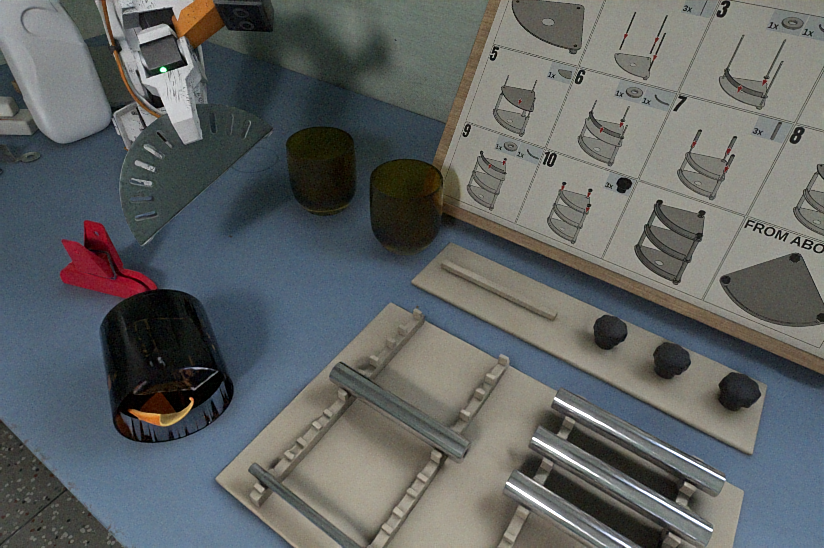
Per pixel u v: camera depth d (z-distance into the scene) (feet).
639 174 1.710
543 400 1.446
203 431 1.372
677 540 1.119
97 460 1.308
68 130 2.355
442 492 1.253
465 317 1.685
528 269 1.858
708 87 1.599
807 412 1.457
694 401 1.455
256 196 2.142
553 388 1.495
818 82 1.473
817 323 1.521
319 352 1.569
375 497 1.241
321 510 1.216
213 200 2.115
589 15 1.741
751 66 1.543
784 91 1.511
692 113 1.625
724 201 1.604
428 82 2.655
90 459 1.309
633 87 1.697
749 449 1.353
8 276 1.773
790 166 1.519
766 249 1.564
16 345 1.562
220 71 3.031
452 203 2.032
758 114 1.545
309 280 1.792
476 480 1.276
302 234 1.971
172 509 1.225
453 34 2.423
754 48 1.536
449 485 1.266
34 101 2.219
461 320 1.675
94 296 1.715
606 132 1.747
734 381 1.401
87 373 1.496
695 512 1.232
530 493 1.157
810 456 1.360
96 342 1.577
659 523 1.144
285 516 1.204
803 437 1.400
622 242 1.753
